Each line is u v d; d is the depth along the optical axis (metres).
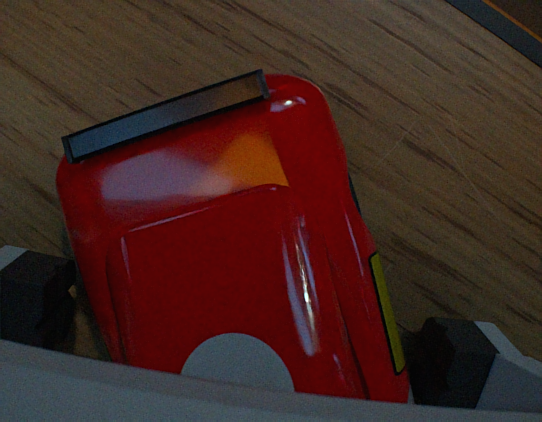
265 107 0.087
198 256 0.085
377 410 0.051
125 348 0.085
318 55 0.111
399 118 0.110
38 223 0.118
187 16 0.113
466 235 0.110
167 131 0.085
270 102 0.087
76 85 0.116
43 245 0.118
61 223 0.118
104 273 0.091
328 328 0.080
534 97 0.108
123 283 0.087
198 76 0.114
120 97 0.115
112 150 0.090
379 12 0.110
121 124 0.085
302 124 0.088
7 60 0.117
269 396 0.051
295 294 0.081
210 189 0.088
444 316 0.112
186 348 0.081
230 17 0.112
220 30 0.113
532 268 0.109
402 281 0.112
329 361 0.078
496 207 0.110
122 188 0.090
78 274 0.118
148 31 0.114
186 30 0.113
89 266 0.092
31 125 0.117
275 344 0.079
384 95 0.110
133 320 0.084
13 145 0.118
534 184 0.109
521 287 0.110
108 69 0.115
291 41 0.112
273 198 0.086
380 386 0.090
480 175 0.110
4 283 0.082
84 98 0.116
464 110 0.109
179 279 0.085
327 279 0.083
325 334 0.079
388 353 0.091
